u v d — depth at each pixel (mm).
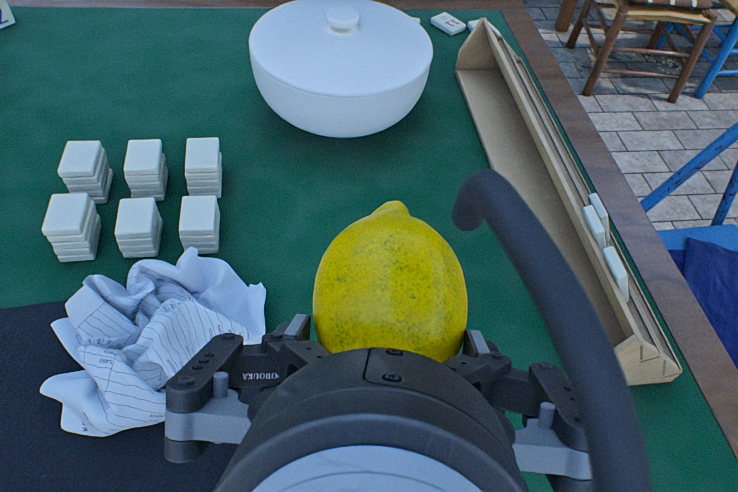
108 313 402
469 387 149
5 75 620
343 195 546
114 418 357
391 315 247
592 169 598
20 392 397
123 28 695
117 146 564
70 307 399
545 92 680
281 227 515
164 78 639
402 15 591
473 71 682
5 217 497
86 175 488
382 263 253
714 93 2062
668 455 410
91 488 362
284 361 213
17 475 363
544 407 188
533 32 765
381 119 538
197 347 412
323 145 589
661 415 429
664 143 1853
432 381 136
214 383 190
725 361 462
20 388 399
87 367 360
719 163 1811
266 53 527
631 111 1950
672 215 1644
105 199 512
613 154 1796
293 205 533
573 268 502
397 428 112
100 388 359
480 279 496
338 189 551
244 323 436
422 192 558
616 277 407
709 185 1740
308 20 554
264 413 138
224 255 490
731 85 2105
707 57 1974
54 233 446
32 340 422
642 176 1741
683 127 1916
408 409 117
